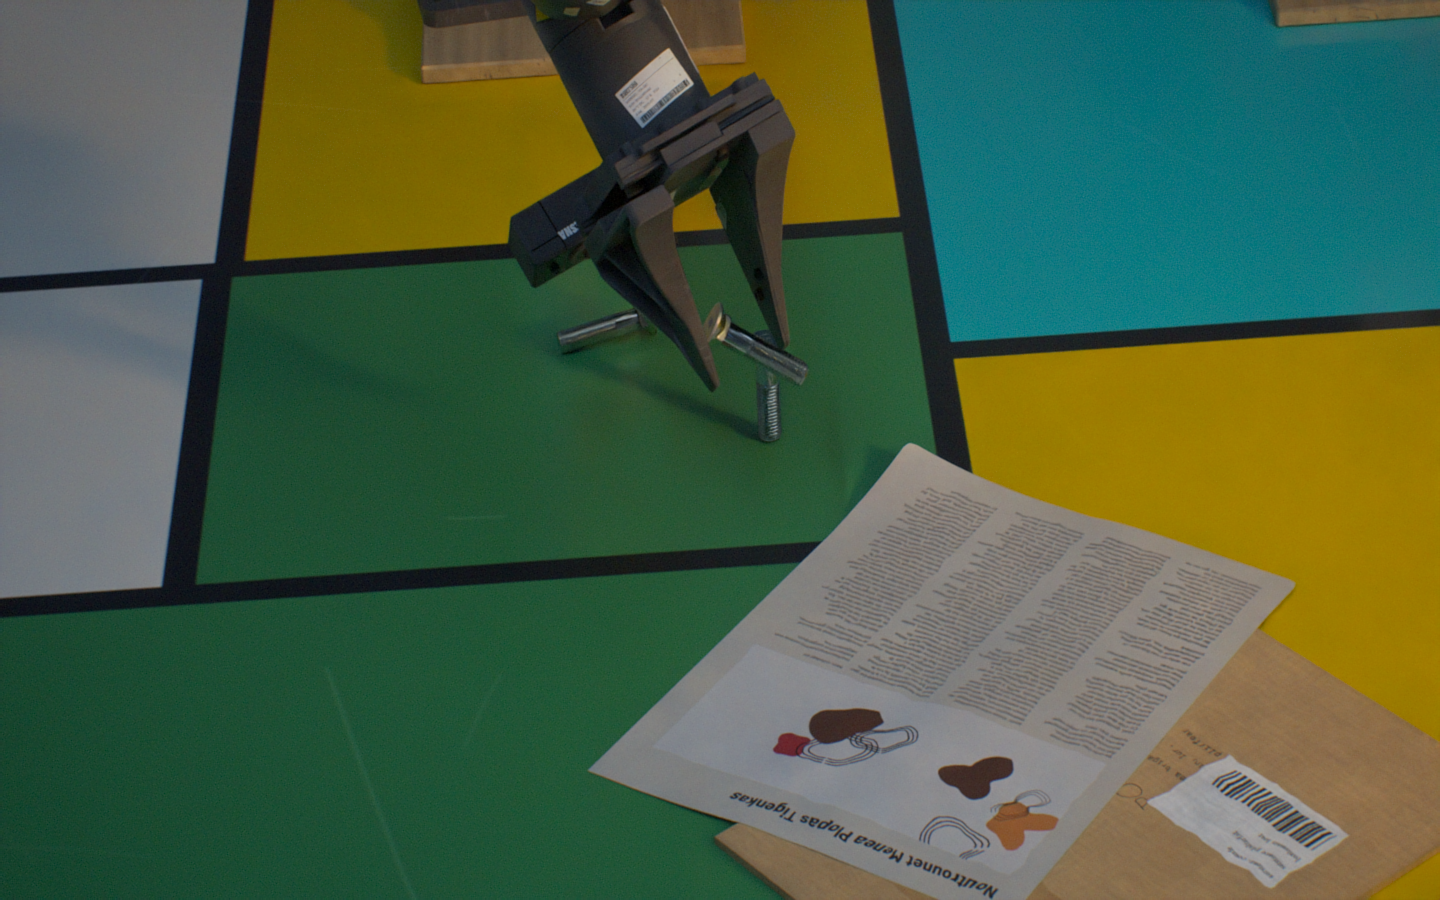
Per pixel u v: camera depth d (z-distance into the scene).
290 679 1.889
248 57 2.418
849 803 1.784
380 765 1.831
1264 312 2.123
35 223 2.262
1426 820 1.758
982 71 2.362
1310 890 1.722
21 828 1.804
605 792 1.807
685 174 1.849
